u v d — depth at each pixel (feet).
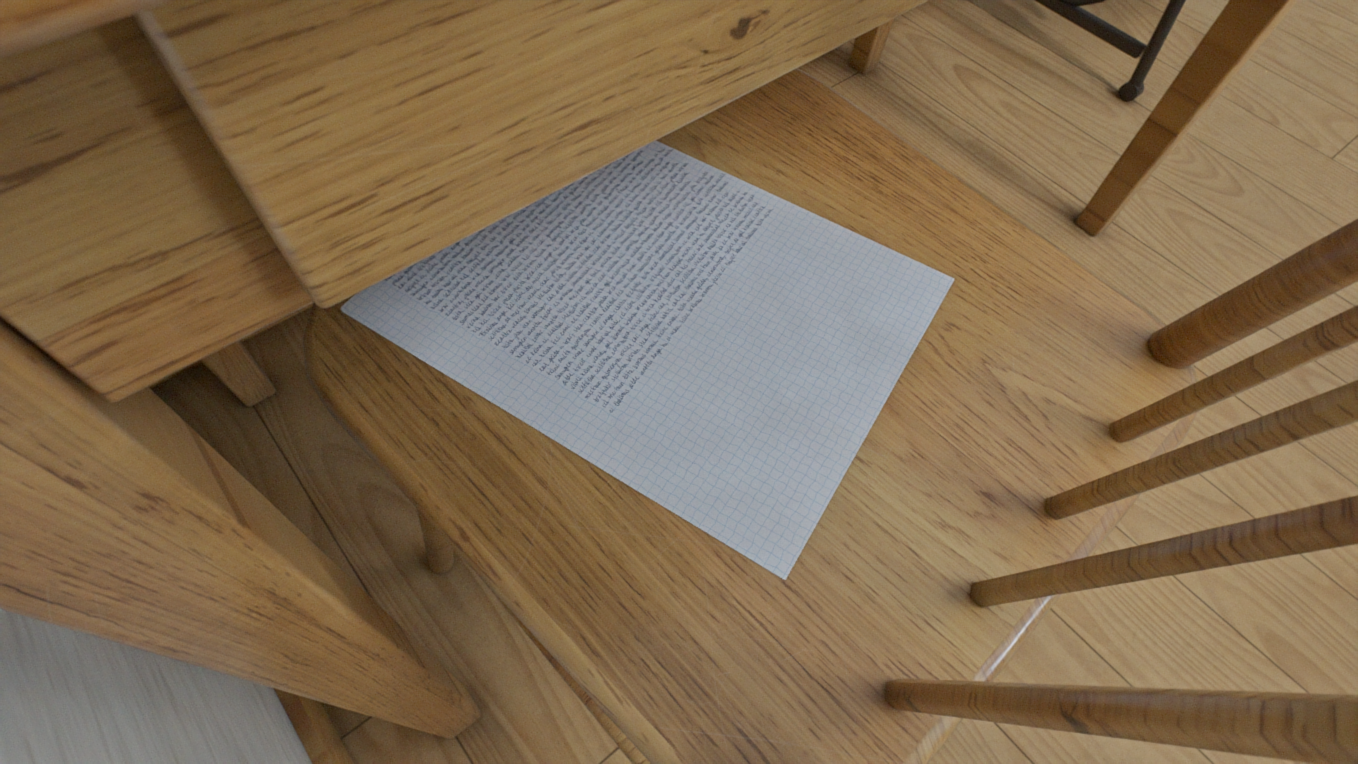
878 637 1.057
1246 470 2.892
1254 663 2.507
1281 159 3.857
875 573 1.105
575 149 0.676
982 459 1.212
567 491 1.153
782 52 0.775
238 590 0.899
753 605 1.073
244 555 0.854
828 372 1.287
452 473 1.161
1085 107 4.013
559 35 0.574
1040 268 1.434
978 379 1.294
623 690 1.006
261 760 1.765
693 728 0.985
